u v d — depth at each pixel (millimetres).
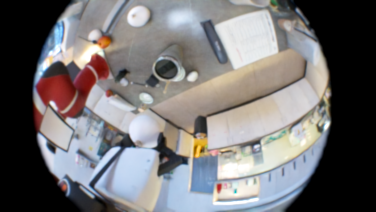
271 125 1120
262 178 882
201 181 1970
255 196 777
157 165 107
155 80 469
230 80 1456
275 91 1389
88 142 1124
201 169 2235
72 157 615
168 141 2303
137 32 298
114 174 68
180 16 249
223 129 1752
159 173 101
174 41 333
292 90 994
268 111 1290
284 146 1089
